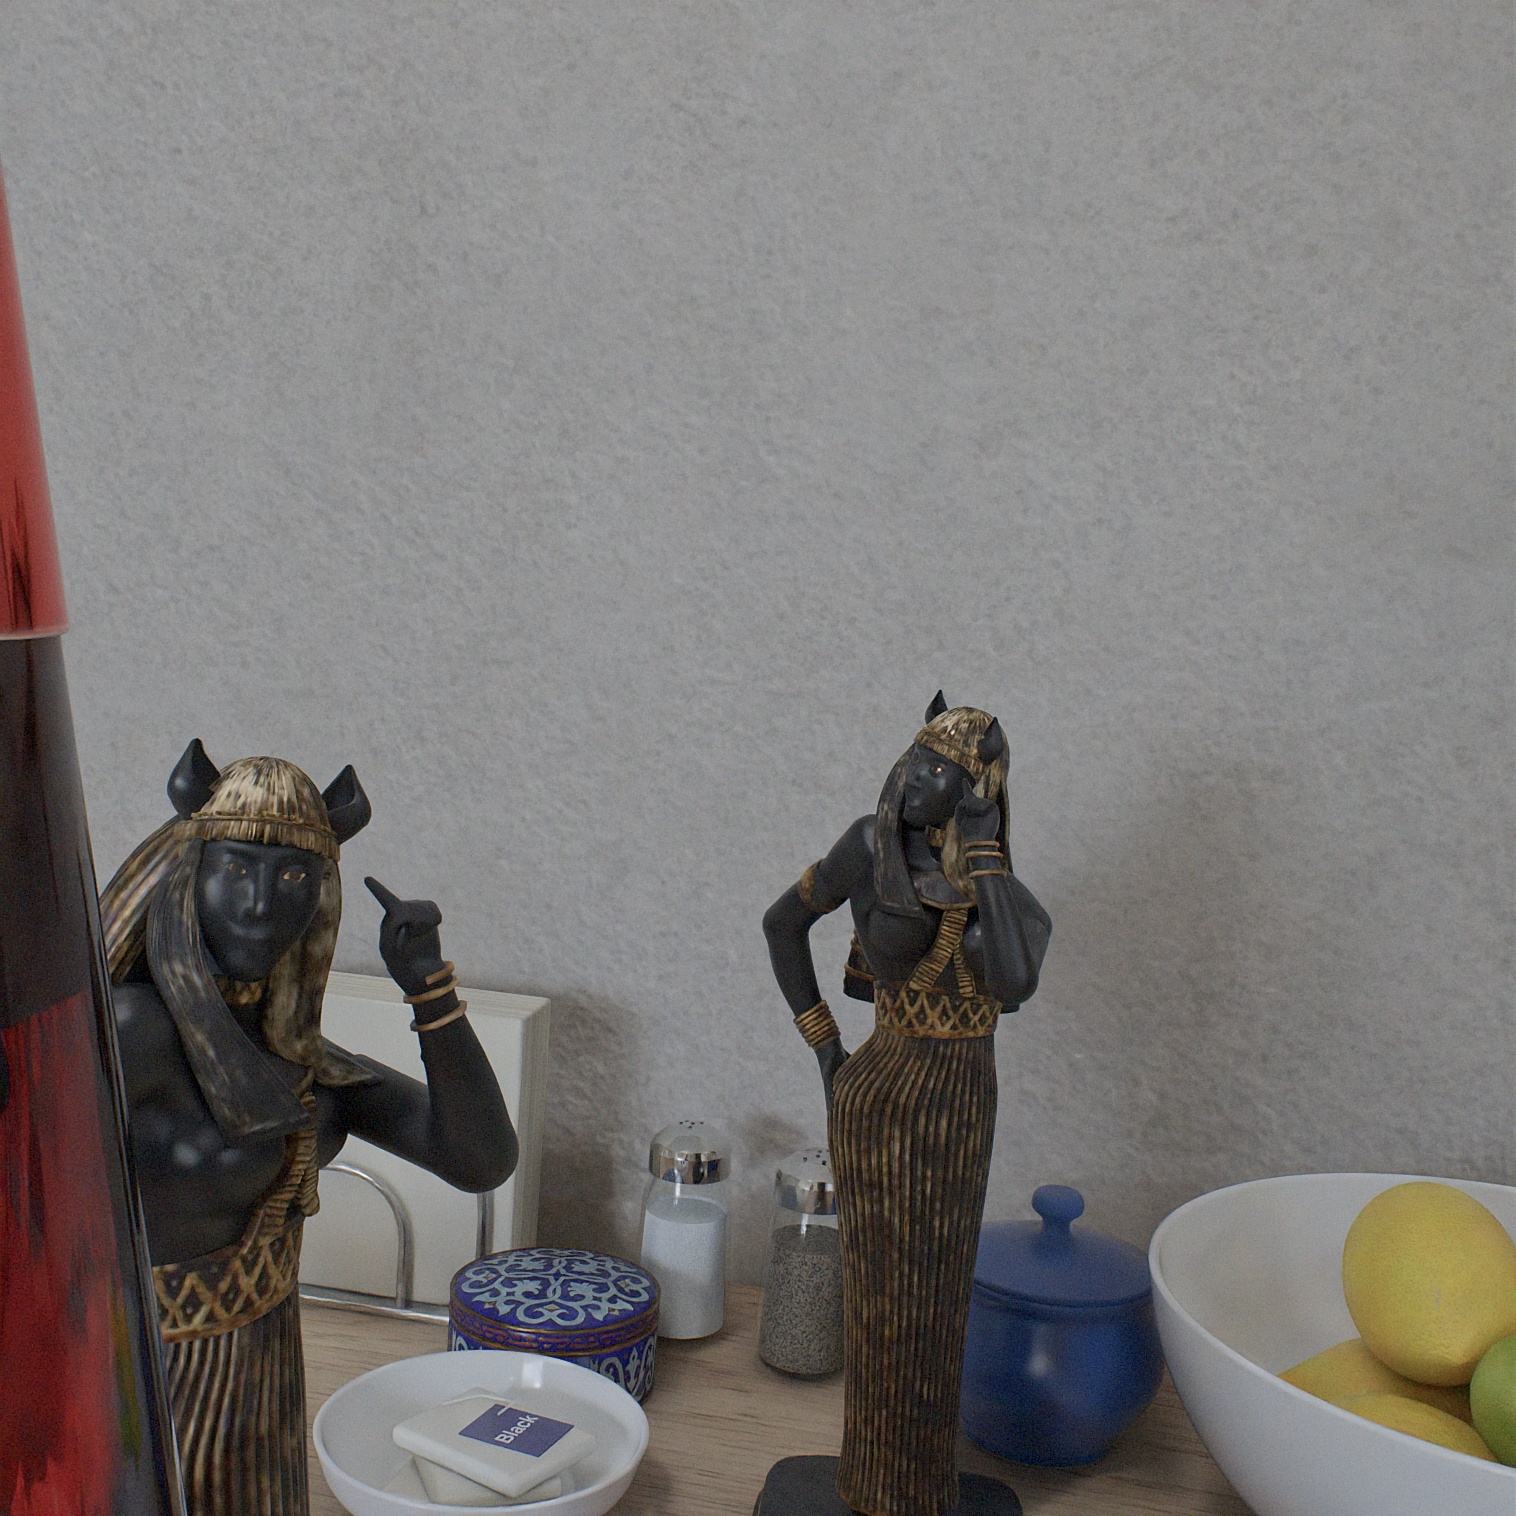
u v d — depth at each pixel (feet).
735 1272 2.761
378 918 2.846
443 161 2.703
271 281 2.787
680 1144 2.462
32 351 2.896
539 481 2.715
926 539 2.586
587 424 2.689
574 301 2.676
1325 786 2.488
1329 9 2.393
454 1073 1.112
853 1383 1.950
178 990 1.039
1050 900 2.593
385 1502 1.871
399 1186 2.518
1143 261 2.480
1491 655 2.422
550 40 2.647
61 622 0.675
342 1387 2.090
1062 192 2.496
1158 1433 2.343
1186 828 2.538
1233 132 2.436
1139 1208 2.604
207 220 2.803
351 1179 2.531
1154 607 2.520
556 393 2.696
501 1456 1.974
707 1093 2.744
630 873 2.740
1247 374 2.461
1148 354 2.490
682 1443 2.227
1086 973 2.591
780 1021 2.706
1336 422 2.440
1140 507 2.511
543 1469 1.964
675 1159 2.454
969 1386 2.210
